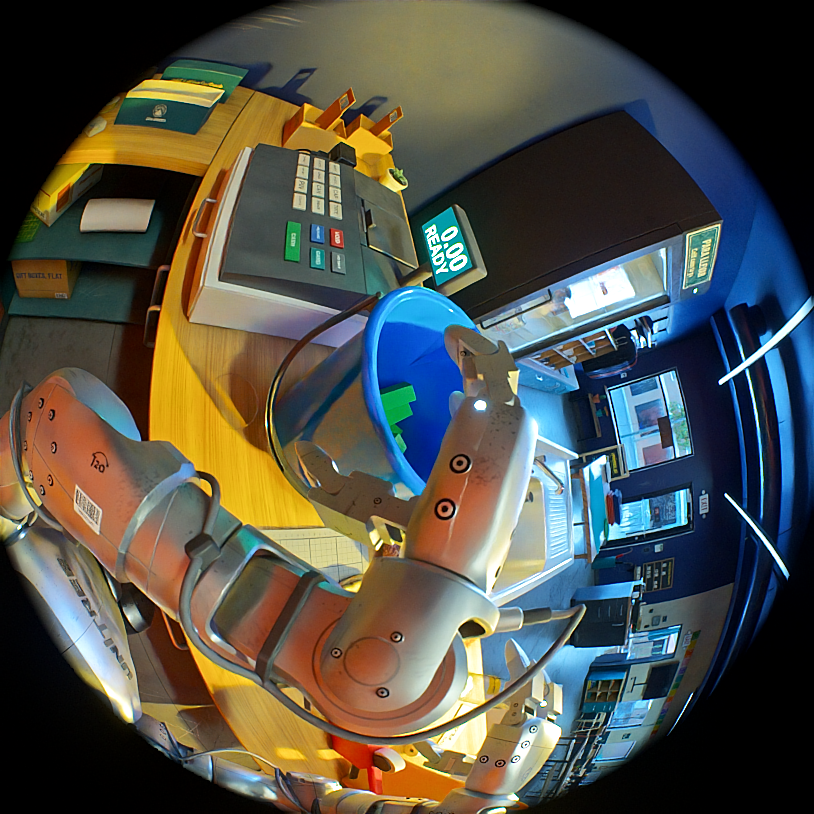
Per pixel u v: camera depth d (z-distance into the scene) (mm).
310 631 87
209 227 392
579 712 3828
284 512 448
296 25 327
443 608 86
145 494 81
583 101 670
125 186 571
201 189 435
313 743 296
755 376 1594
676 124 540
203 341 415
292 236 400
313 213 438
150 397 340
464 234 430
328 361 382
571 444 4892
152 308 426
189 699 647
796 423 1002
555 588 3318
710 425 3592
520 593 948
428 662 73
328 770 269
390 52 537
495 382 153
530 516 1285
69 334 738
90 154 206
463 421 133
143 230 656
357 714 62
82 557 187
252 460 434
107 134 217
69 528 68
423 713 61
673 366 4179
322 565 460
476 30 412
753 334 1562
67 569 124
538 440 1189
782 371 1234
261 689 303
